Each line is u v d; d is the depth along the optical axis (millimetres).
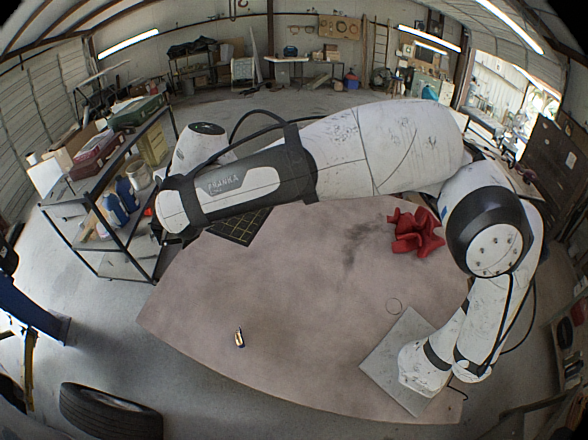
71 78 3199
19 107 1714
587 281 884
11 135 1769
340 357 635
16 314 736
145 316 708
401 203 1076
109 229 1060
